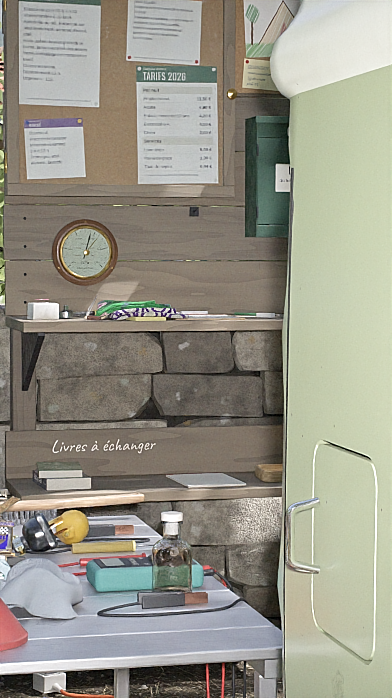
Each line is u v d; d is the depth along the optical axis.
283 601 1.305
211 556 4.539
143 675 4.230
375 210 1.102
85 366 4.412
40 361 4.383
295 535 1.275
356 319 1.137
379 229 1.094
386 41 1.055
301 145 1.265
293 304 1.281
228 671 4.258
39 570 1.960
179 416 4.522
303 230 1.257
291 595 1.286
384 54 1.070
